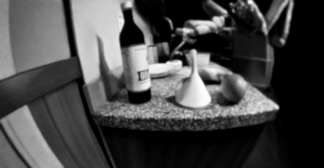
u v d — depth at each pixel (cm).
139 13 88.2
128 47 27.2
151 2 85.8
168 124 24.0
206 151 24.1
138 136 29.3
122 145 32.7
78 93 30.1
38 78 17.6
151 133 27.6
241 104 20.1
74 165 24.8
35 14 17.2
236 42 75.6
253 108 17.0
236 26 75.1
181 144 25.8
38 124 18.1
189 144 25.1
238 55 77.2
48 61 21.8
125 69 29.9
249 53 65.6
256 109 16.3
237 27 74.2
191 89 25.2
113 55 43.9
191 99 24.8
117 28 47.8
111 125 29.7
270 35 43.2
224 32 82.9
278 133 54.1
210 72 33.3
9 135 11.5
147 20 122.0
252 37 58.8
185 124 22.7
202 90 24.5
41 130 18.5
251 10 27.5
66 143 24.2
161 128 24.9
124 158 35.0
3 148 10.0
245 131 18.6
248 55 67.2
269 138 59.2
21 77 14.3
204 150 24.2
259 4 205.7
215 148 22.9
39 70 17.8
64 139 23.8
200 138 23.5
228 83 21.4
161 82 45.7
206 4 61.9
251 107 17.6
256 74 62.4
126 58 28.4
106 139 34.1
